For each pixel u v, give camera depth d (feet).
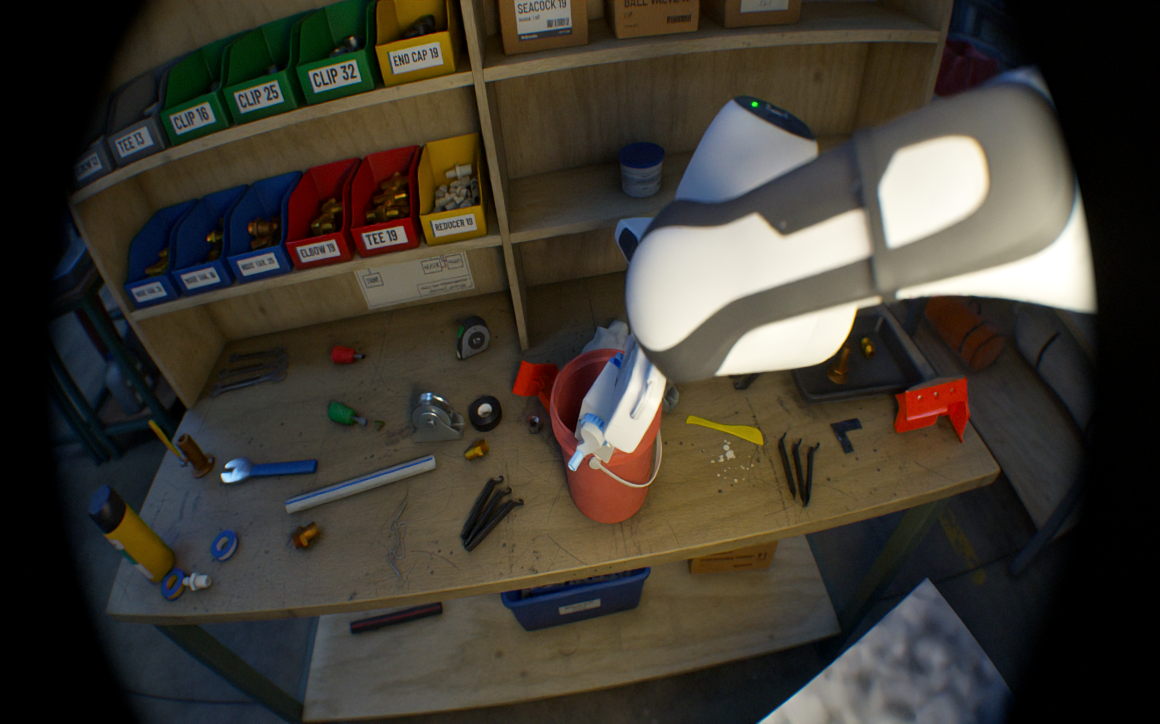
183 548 2.739
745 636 4.300
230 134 2.428
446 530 2.703
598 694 4.704
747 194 0.795
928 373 3.070
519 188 3.416
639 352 1.488
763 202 0.761
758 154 1.076
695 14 2.506
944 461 2.632
